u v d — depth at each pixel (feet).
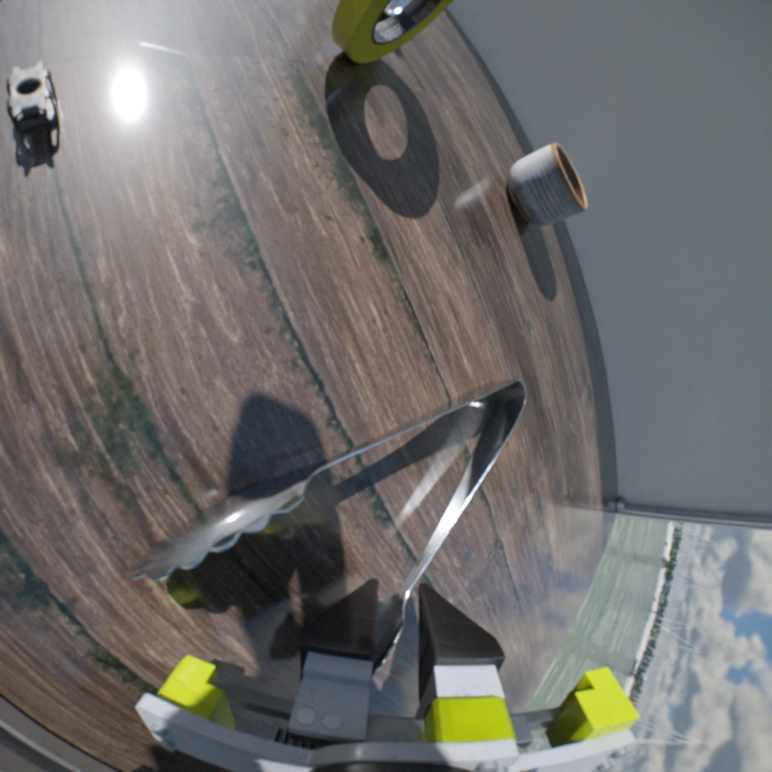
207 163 0.333
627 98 0.760
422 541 0.555
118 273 0.271
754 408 0.917
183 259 0.324
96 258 0.251
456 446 0.627
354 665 0.247
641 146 0.846
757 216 0.625
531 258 0.950
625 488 1.711
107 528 0.248
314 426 0.436
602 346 1.483
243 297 0.377
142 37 0.223
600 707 0.176
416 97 0.645
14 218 0.173
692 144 0.685
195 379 0.335
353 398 0.480
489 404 0.710
